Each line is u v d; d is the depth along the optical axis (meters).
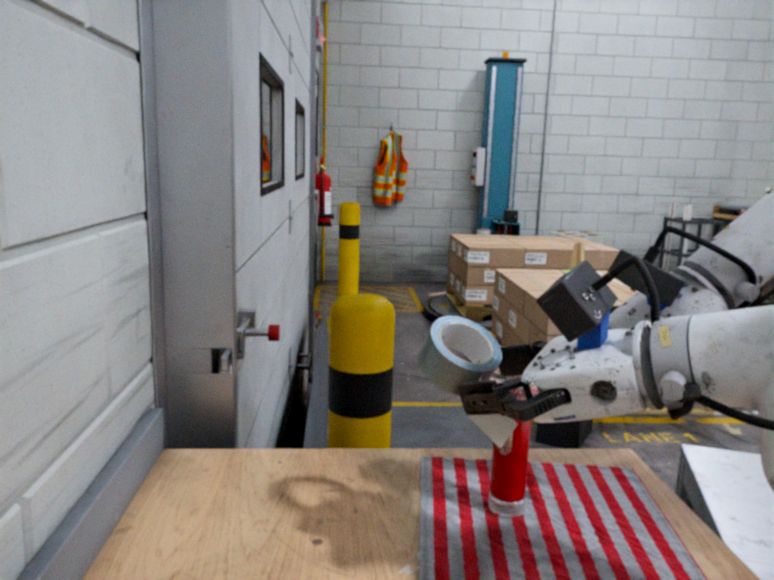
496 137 6.563
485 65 6.687
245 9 1.214
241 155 1.193
